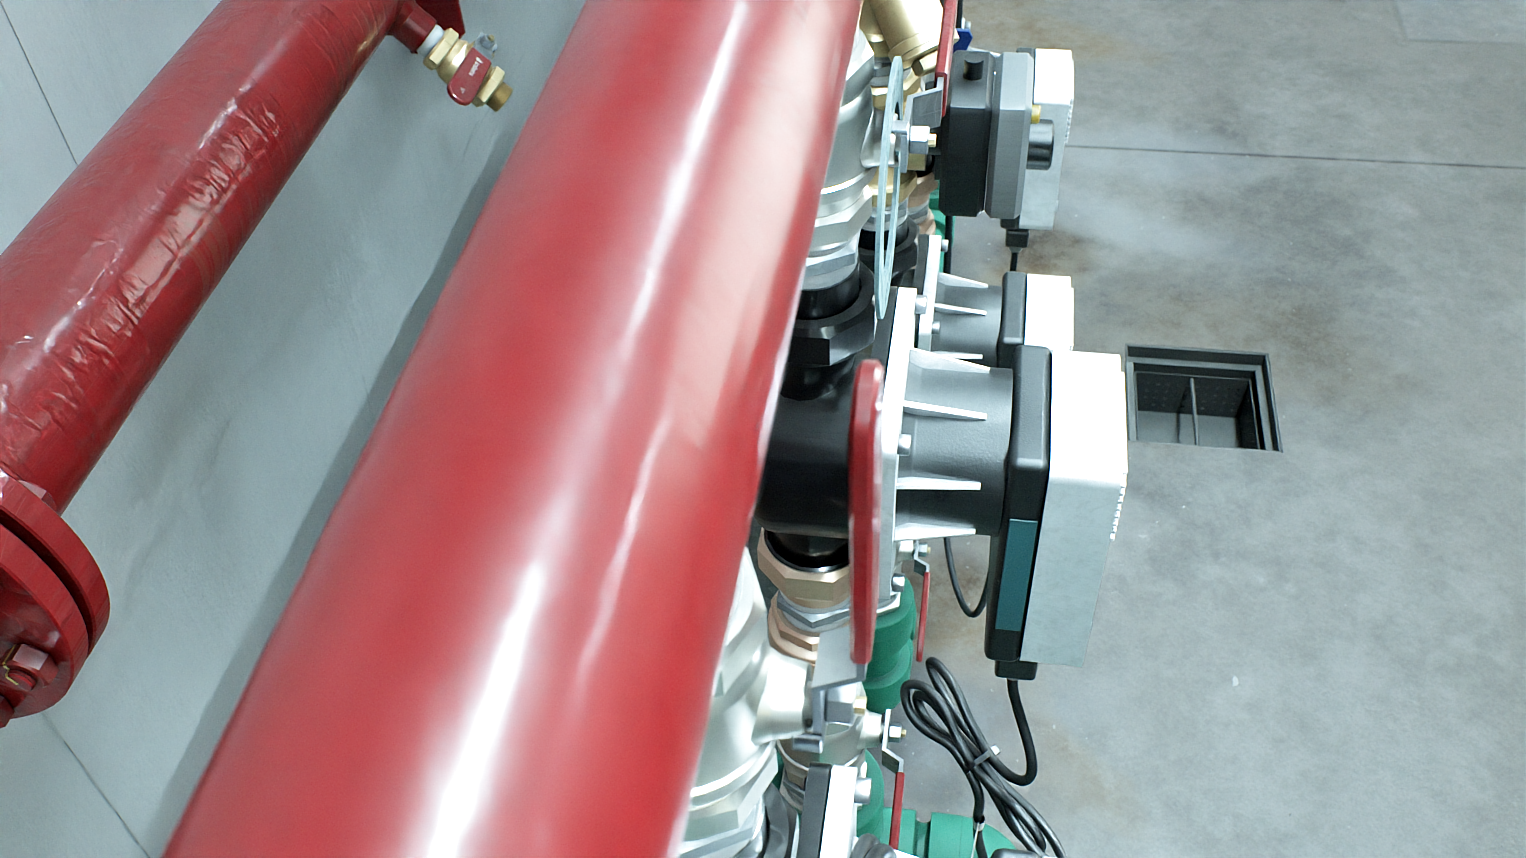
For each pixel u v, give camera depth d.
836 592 0.782
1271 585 1.688
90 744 1.161
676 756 0.221
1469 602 1.657
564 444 0.234
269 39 1.024
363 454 0.252
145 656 1.231
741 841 0.435
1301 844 1.447
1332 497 1.785
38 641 0.724
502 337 0.252
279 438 1.441
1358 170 2.274
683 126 0.302
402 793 0.187
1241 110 2.413
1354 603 1.663
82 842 1.163
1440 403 1.893
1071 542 0.699
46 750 1.106
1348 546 1.726
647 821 0.209
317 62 1.054
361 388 1.628
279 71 1.016
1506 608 1.648
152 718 1.250
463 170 1.893
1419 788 1.486
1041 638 0.758
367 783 0.188
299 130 1.027
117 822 1.211
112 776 1.196
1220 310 2.050
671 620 0.229
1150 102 2.444
